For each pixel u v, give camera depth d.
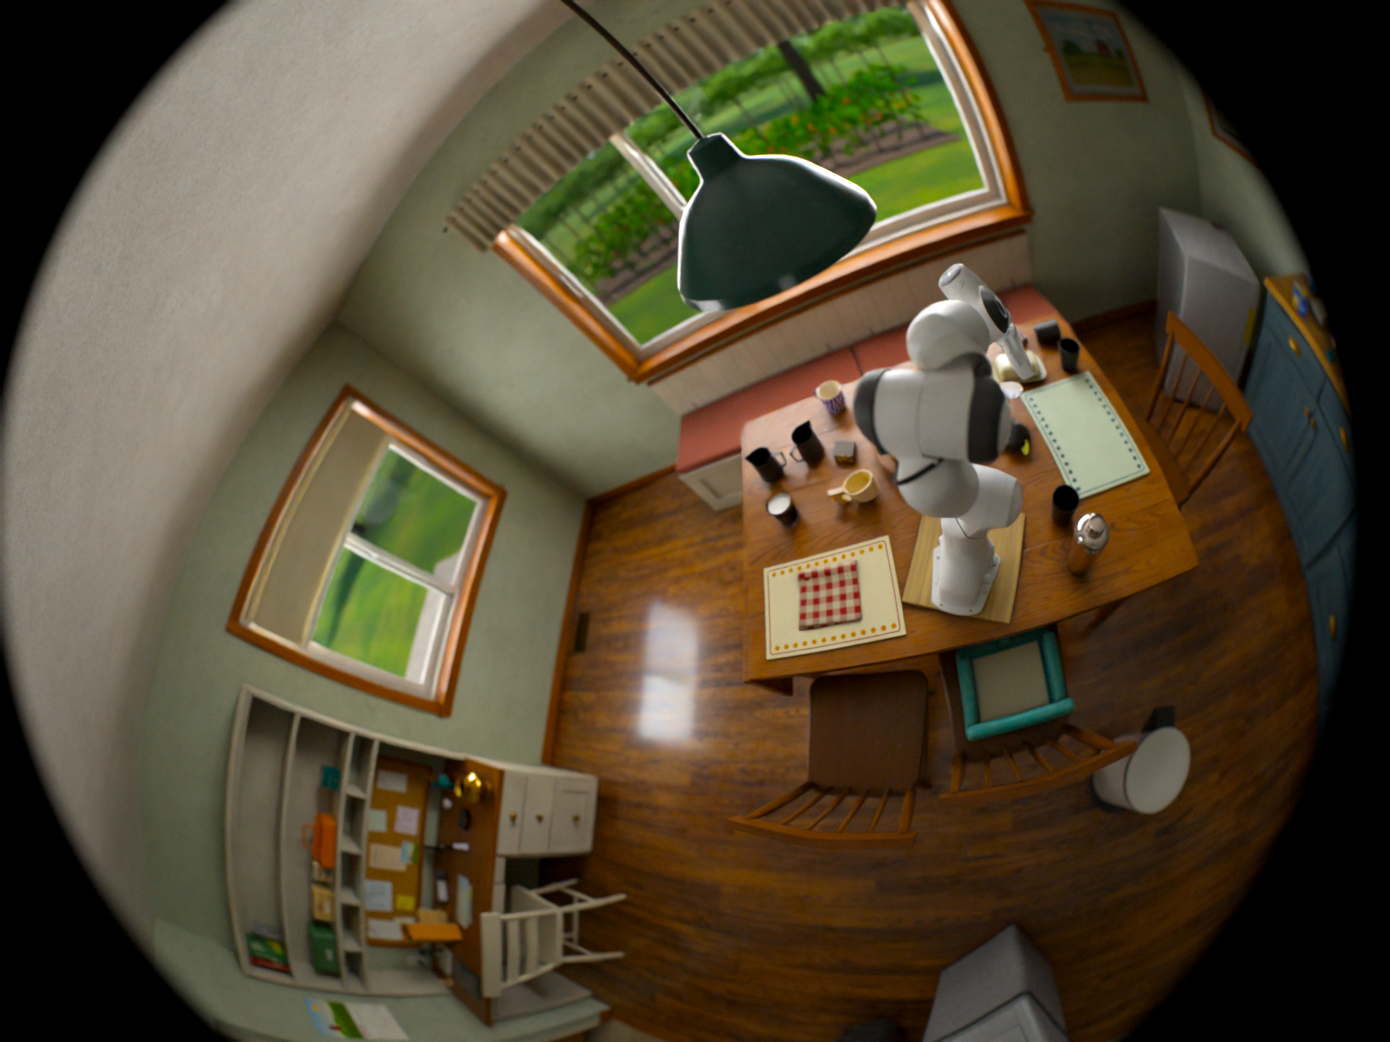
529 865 2.000
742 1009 1.009
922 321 0.441
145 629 0.626
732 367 2.184
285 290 0.884
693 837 1.682
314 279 1.087
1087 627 1.085
